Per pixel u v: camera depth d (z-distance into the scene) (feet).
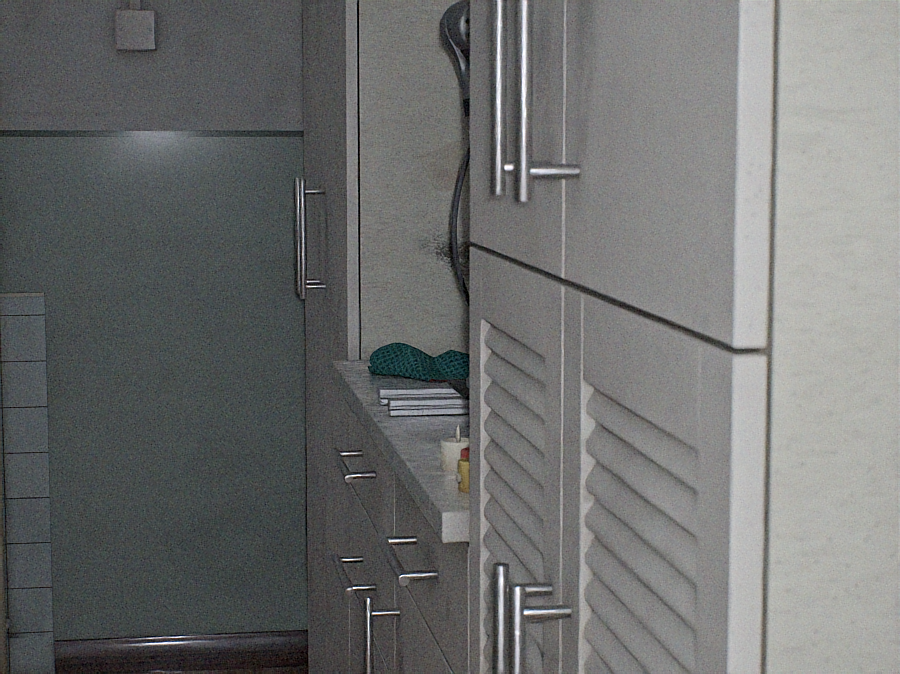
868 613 3.167
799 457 3.115
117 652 13.554
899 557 3.164
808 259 3.078
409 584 7.144
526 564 4.910
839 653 3.167
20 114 13.047
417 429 7.247
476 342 5.553
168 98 13.191
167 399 13.436
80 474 13.402
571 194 4.257
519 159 4.145
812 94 3.046
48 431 13.331
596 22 3.988
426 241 9.281
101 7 13.048
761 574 3.137
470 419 5.685
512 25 4.912
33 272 13.186
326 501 10.608
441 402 7.580
